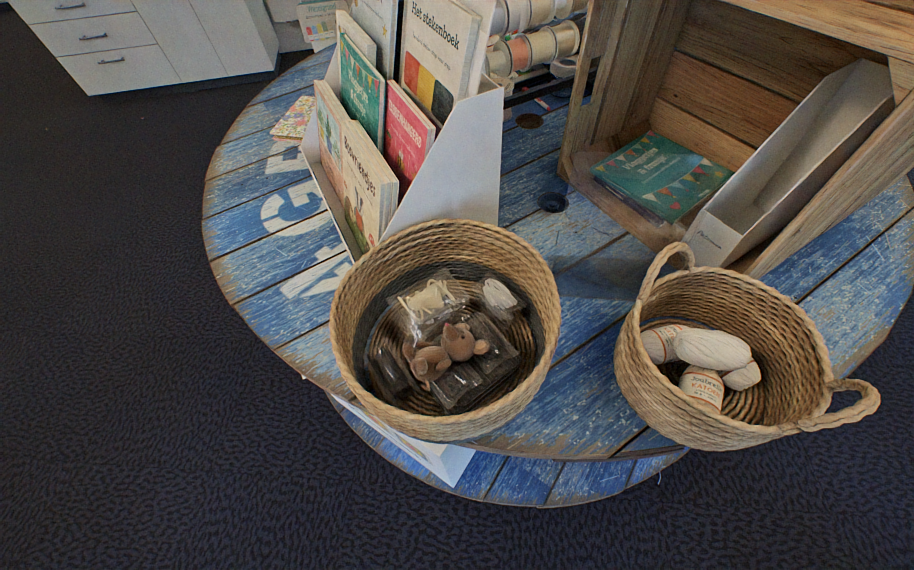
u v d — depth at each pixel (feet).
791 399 1.838
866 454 4.087
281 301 2.557
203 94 9.320
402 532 3.871
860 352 2.162
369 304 2.318
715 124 2.845
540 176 3.176
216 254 2.830
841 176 1.575
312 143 3.176
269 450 4.396
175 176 7.472
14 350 5.335
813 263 2.533
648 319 2.329
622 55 2.590
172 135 8.325
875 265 2.501
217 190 3.263
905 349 4.744
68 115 9.033
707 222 2.297
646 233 2.706
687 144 3.103
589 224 2.832
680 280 2.059
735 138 2.783
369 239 2.419
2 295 5.923
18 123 8.926
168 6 7.915
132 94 9.264
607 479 3.902
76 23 7.848
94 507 4.135
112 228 6.690
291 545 3.851
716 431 1.634
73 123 8.811
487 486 3.913
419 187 2.038
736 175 2.188
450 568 3.682
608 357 2.214
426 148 1.921
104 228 6.700
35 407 4.831
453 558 3.727
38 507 4.161
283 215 3.042
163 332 5.393
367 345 2.333
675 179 2.788
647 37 2.601
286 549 3.833
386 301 2.451
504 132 3.583
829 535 3.695
